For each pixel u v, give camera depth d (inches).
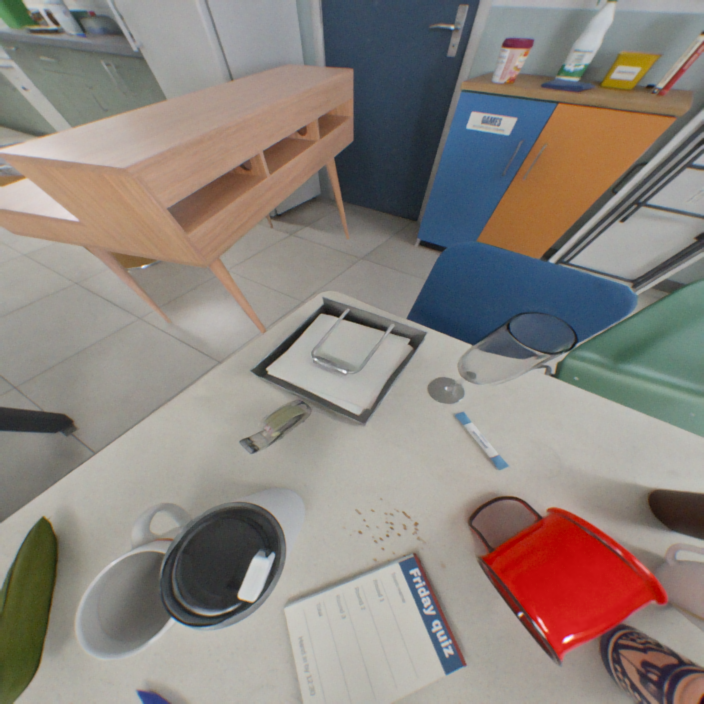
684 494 10.76
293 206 79.13
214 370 15.43
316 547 10.59
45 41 61.44
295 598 9.70
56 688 8.38
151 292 58.27
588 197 42.87
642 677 7.67
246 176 30.51
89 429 40.11
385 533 10.90
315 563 10.30
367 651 8.77
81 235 26.59
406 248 69.72
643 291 60.85
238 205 27.68
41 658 8.42
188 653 8.86
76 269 62.63
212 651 8.89
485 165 45.99
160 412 13.86
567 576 7.90
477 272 20.71
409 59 48.07
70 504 11.35
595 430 13.62
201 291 58.71
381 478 12.13
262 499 8.13
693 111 38.21
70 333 51.09
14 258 64.85
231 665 8.71
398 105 54.93
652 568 10.35
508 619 9.45
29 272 61.72
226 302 56.76
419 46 46.02
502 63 36.02
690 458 12.86
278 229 74.36
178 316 54.15
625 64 34.44
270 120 27.73
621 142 35.92
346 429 13.46
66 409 41.94
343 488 11.86
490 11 39.25
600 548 8.28
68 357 47.80
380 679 8.41
